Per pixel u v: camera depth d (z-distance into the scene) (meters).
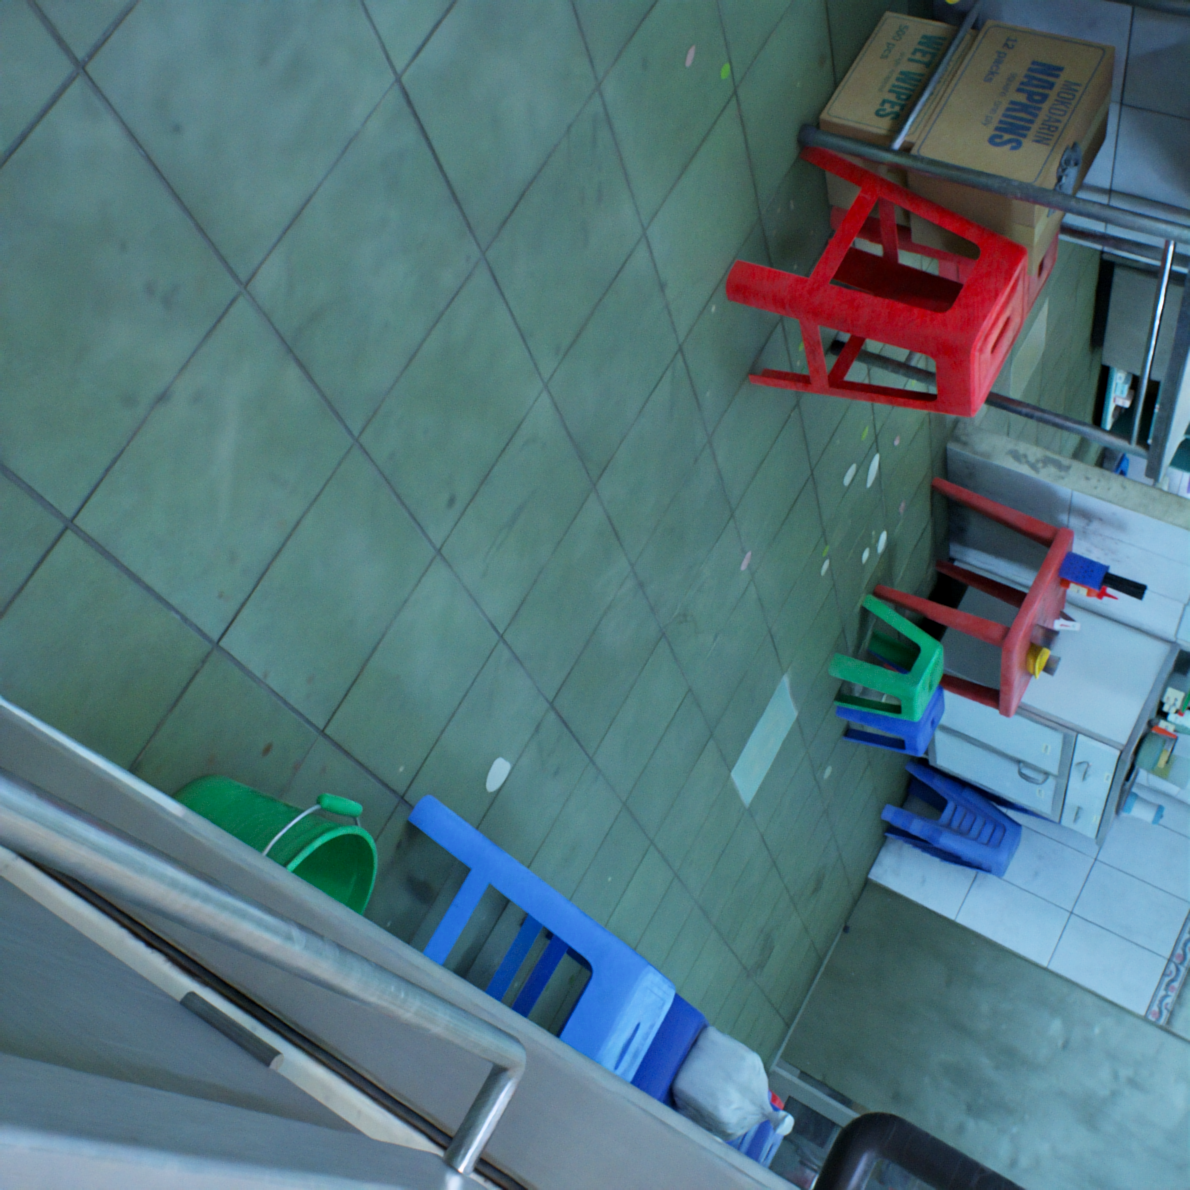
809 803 4.478
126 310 1.306
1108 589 4.484
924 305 2.663
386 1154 0.446
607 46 1.832
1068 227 2.997
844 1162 0.548
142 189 1.269
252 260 1.422
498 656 2.223
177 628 1.536
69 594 1.379
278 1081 0.515
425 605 1.971
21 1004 0.382
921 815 5.969
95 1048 0.384
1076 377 5.710
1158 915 5.559
